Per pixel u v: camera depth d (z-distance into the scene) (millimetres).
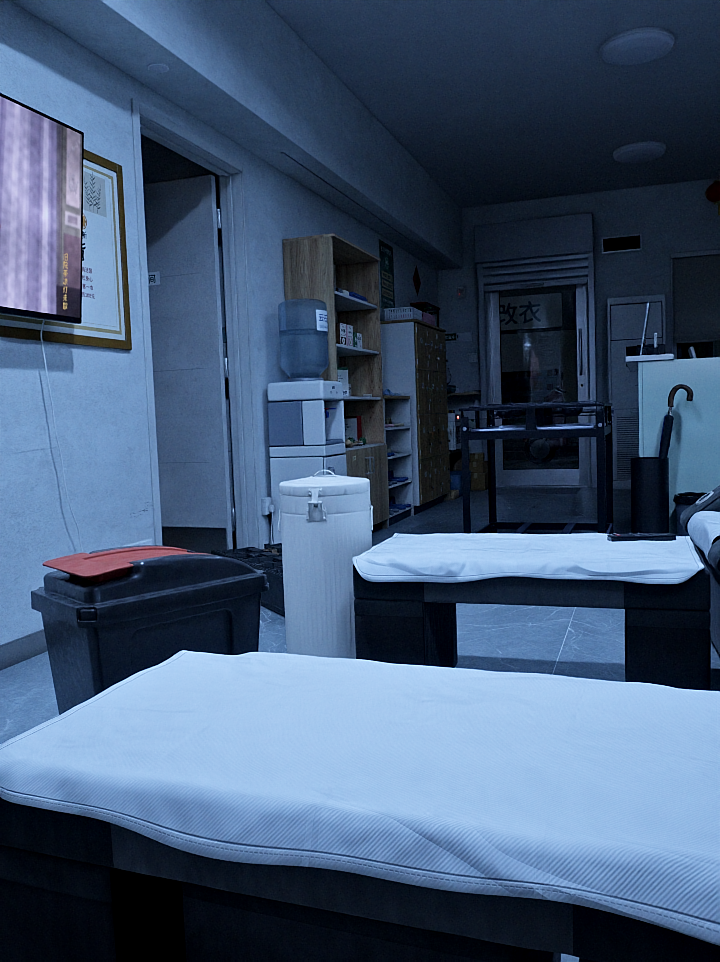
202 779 810
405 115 5426
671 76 4912
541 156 6417
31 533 2725
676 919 617
